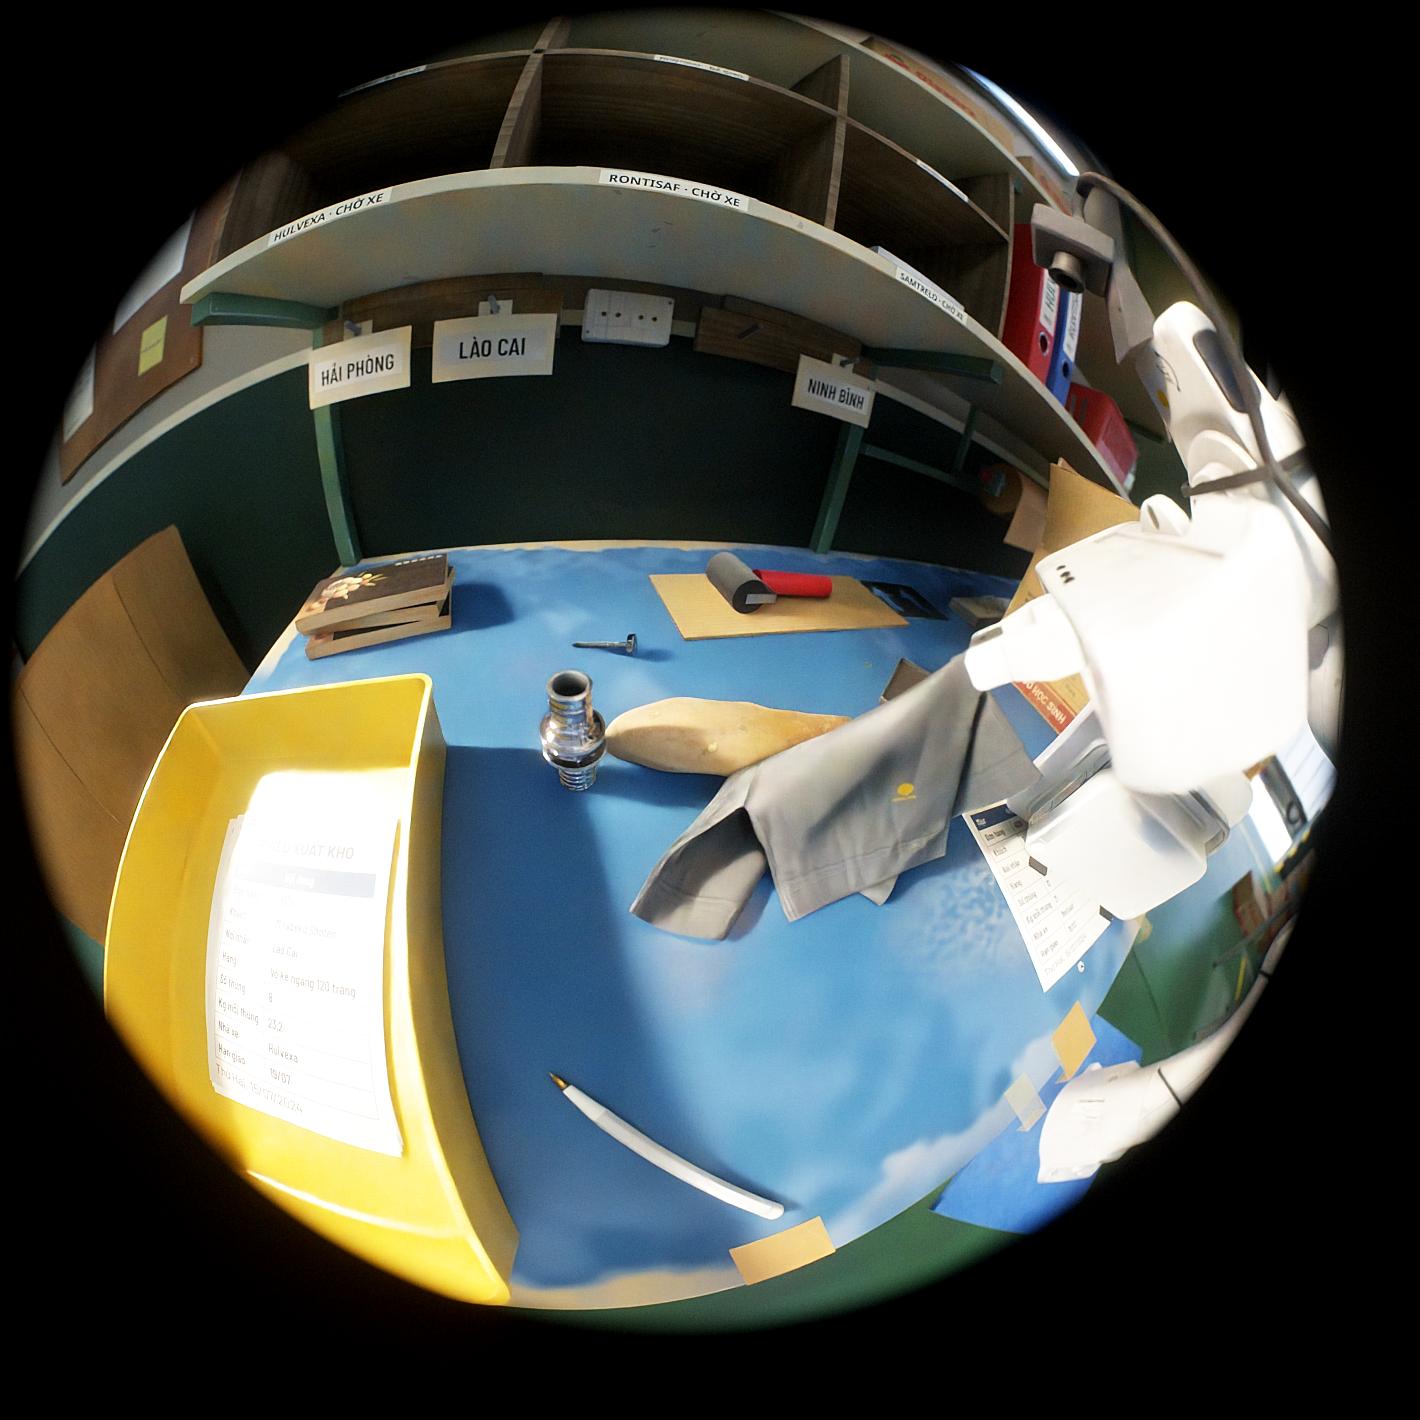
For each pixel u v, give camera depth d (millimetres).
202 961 67
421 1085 63
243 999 69
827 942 184
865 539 766
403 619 340
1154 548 64
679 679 356
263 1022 67
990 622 590
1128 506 196
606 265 284
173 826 102
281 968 99
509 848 209
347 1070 74
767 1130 96
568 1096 103
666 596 469
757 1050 134
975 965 160
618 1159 80
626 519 615
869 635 475
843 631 472
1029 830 221
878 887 203
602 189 126
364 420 377
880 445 625
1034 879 206
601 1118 95
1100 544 107
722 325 390
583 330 379
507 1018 132
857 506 707
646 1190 66
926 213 170
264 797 177
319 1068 66
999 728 146
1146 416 382
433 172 127
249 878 128
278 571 447
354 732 224
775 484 638
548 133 113
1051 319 208
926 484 705
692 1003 154
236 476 314
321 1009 94
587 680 209
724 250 226
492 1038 121
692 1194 65
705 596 482
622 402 490
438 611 352
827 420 574
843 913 198
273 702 183
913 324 283
